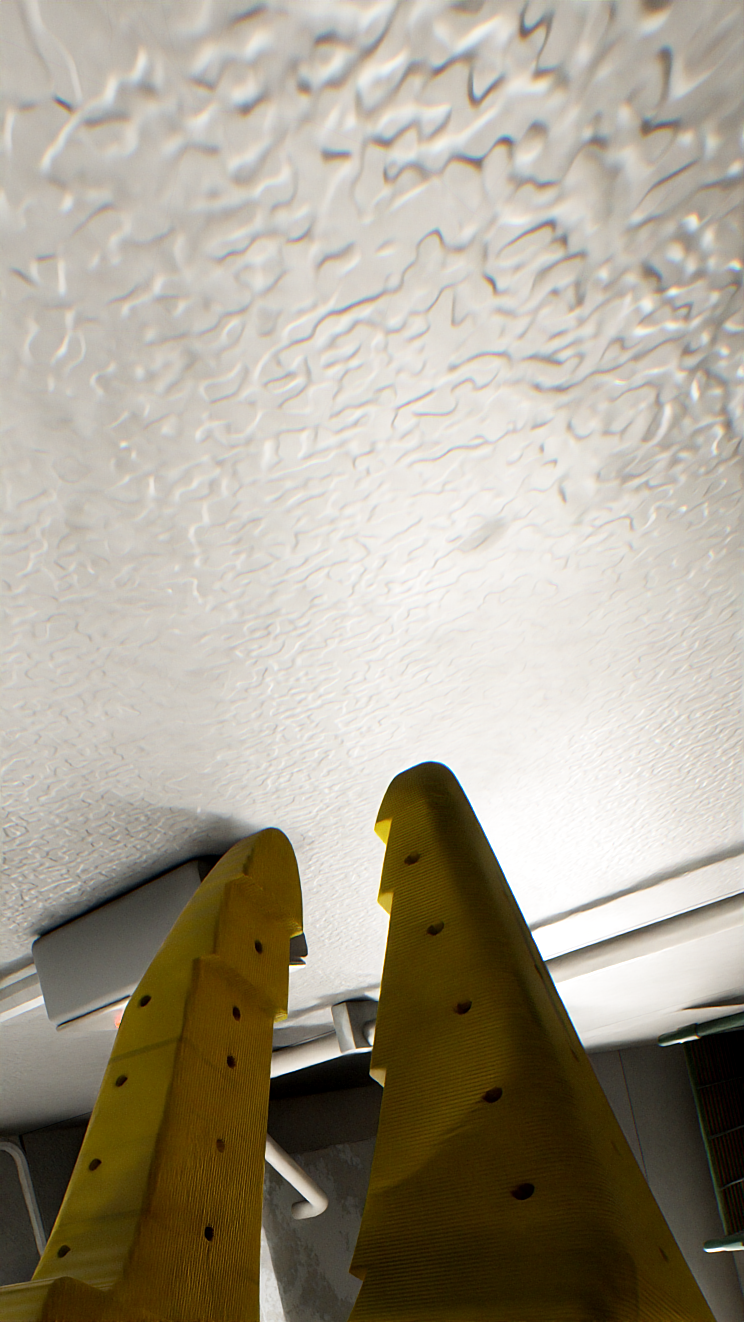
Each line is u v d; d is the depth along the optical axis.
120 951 0.535
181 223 0.187
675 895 0.919
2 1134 1.523
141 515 0.255
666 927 0.878
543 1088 0.086
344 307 0.211
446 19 0.174
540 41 0.181
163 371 0.215
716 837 0.737
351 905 0.671
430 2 0.171
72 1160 1.658
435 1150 0.089
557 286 0.221
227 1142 0.120
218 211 0.187
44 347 0.203
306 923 0.689
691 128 0.202
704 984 1.835
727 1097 2.496
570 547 0.316
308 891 0.614
